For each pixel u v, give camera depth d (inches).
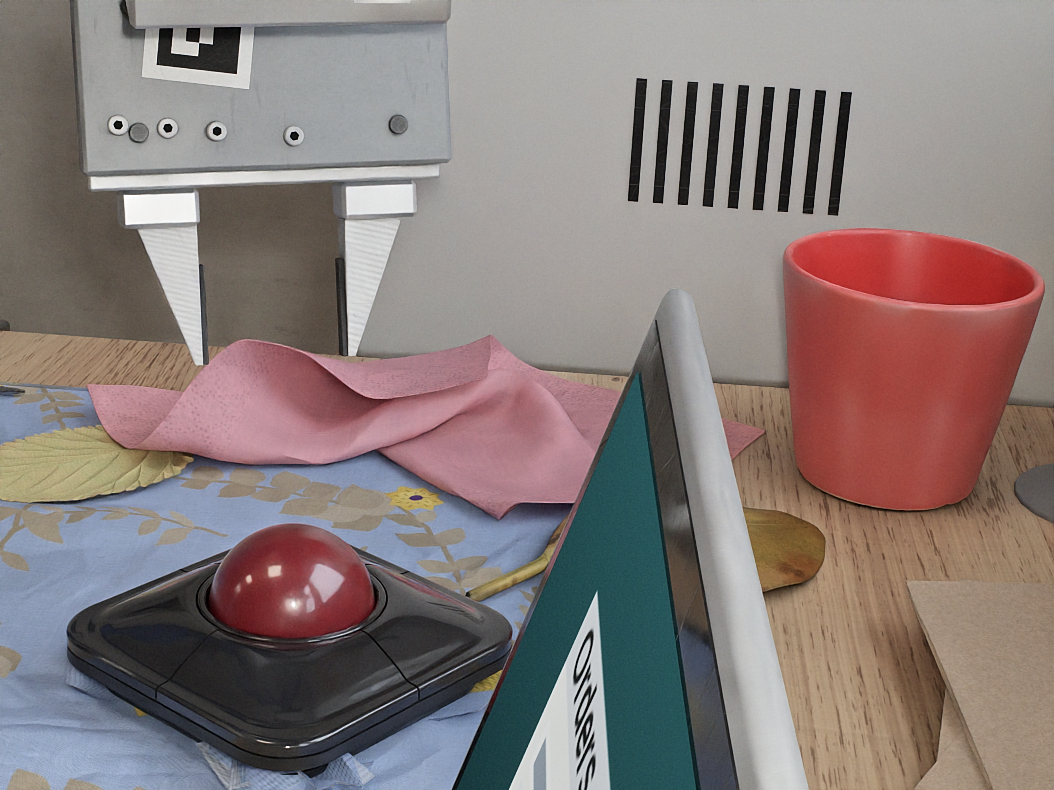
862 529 31.44
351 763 23.76
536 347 38.40
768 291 37.63
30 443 32.63
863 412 31.32
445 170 37.25
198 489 31.50
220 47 23.83
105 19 23.47
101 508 30.24
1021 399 38.06
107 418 33.32
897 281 34.11
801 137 36.51
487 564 29.52
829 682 26.78
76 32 23.44
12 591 27.94
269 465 32.52
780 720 8.32
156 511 30.49
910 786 24.44
